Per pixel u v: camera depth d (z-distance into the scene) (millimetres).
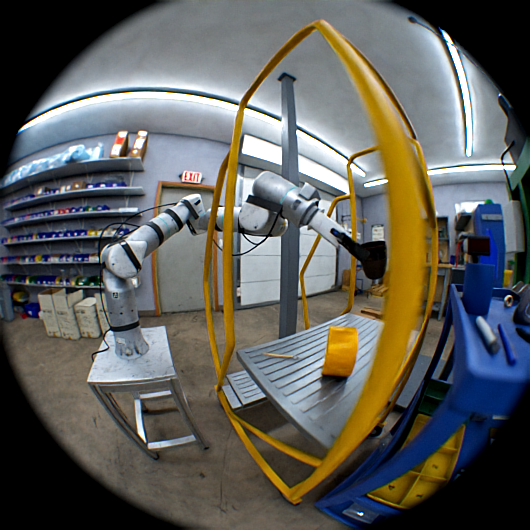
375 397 75
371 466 95
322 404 211
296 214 412
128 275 371
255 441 495
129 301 414
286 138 1091
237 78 1052
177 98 1160
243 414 694
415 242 68
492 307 123
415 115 1073
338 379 276
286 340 465
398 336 72
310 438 147
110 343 398
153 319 1877
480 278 135
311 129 2060
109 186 1303
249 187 2707
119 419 193
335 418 171
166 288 2186
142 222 1858
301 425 168
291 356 369
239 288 2707
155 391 702
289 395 242
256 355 380
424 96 671
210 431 519
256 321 2240
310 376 297
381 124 69
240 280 2712
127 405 465
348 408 187
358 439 76
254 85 278
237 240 2651
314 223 395
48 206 704
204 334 1725
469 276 164
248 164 2602
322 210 419
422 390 277
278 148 2571
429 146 1543
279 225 542
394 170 71
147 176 1806
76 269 1217
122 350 361
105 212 1332
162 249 2136
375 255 347
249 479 244
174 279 2257
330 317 2358
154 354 443
